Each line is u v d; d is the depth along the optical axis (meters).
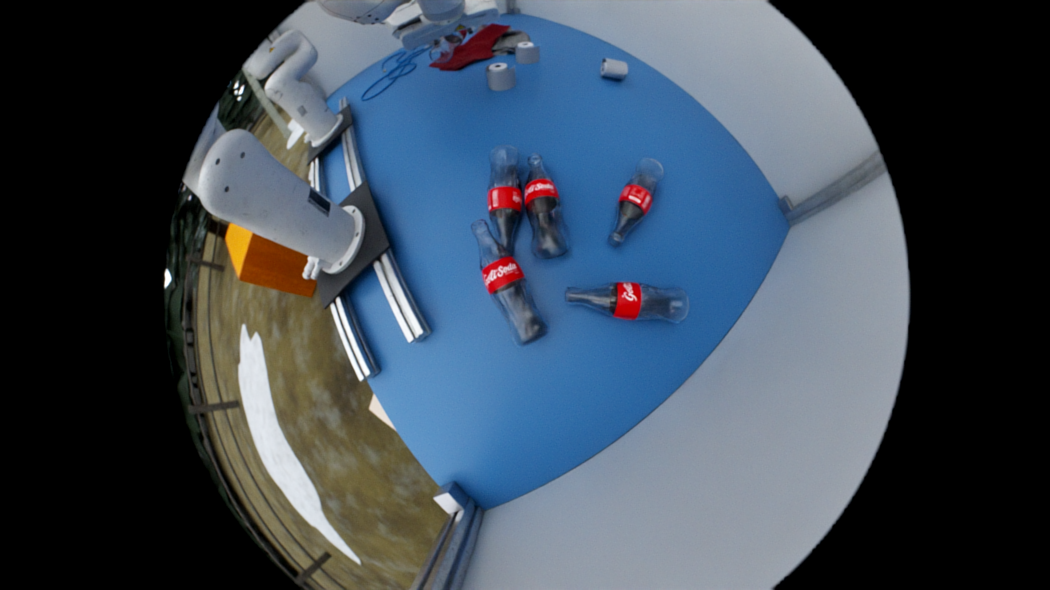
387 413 0.297
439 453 0.289
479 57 0.415
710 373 0.271
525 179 0.354
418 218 0.344
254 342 1.124
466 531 0.208
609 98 0.395
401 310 0.296
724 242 0.343
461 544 0.178
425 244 0.337
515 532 0.195
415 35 0.184
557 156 0.362
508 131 0.372
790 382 0.127
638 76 0.421
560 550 0.139
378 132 0.383
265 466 0.816
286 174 0.133
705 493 0.114
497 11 0.185
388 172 0.361
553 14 0.462
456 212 0.345
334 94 0.453
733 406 0.181
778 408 0.120
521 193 0.320
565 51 0.438
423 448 0.289
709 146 0.382
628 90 0.405
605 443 0.294
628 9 0.273
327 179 0.366
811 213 0.263
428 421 0.297
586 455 0.291
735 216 0.353
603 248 0.337
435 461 0.286
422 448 0.289
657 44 0.343
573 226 0.342
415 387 0.305
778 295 0.252
